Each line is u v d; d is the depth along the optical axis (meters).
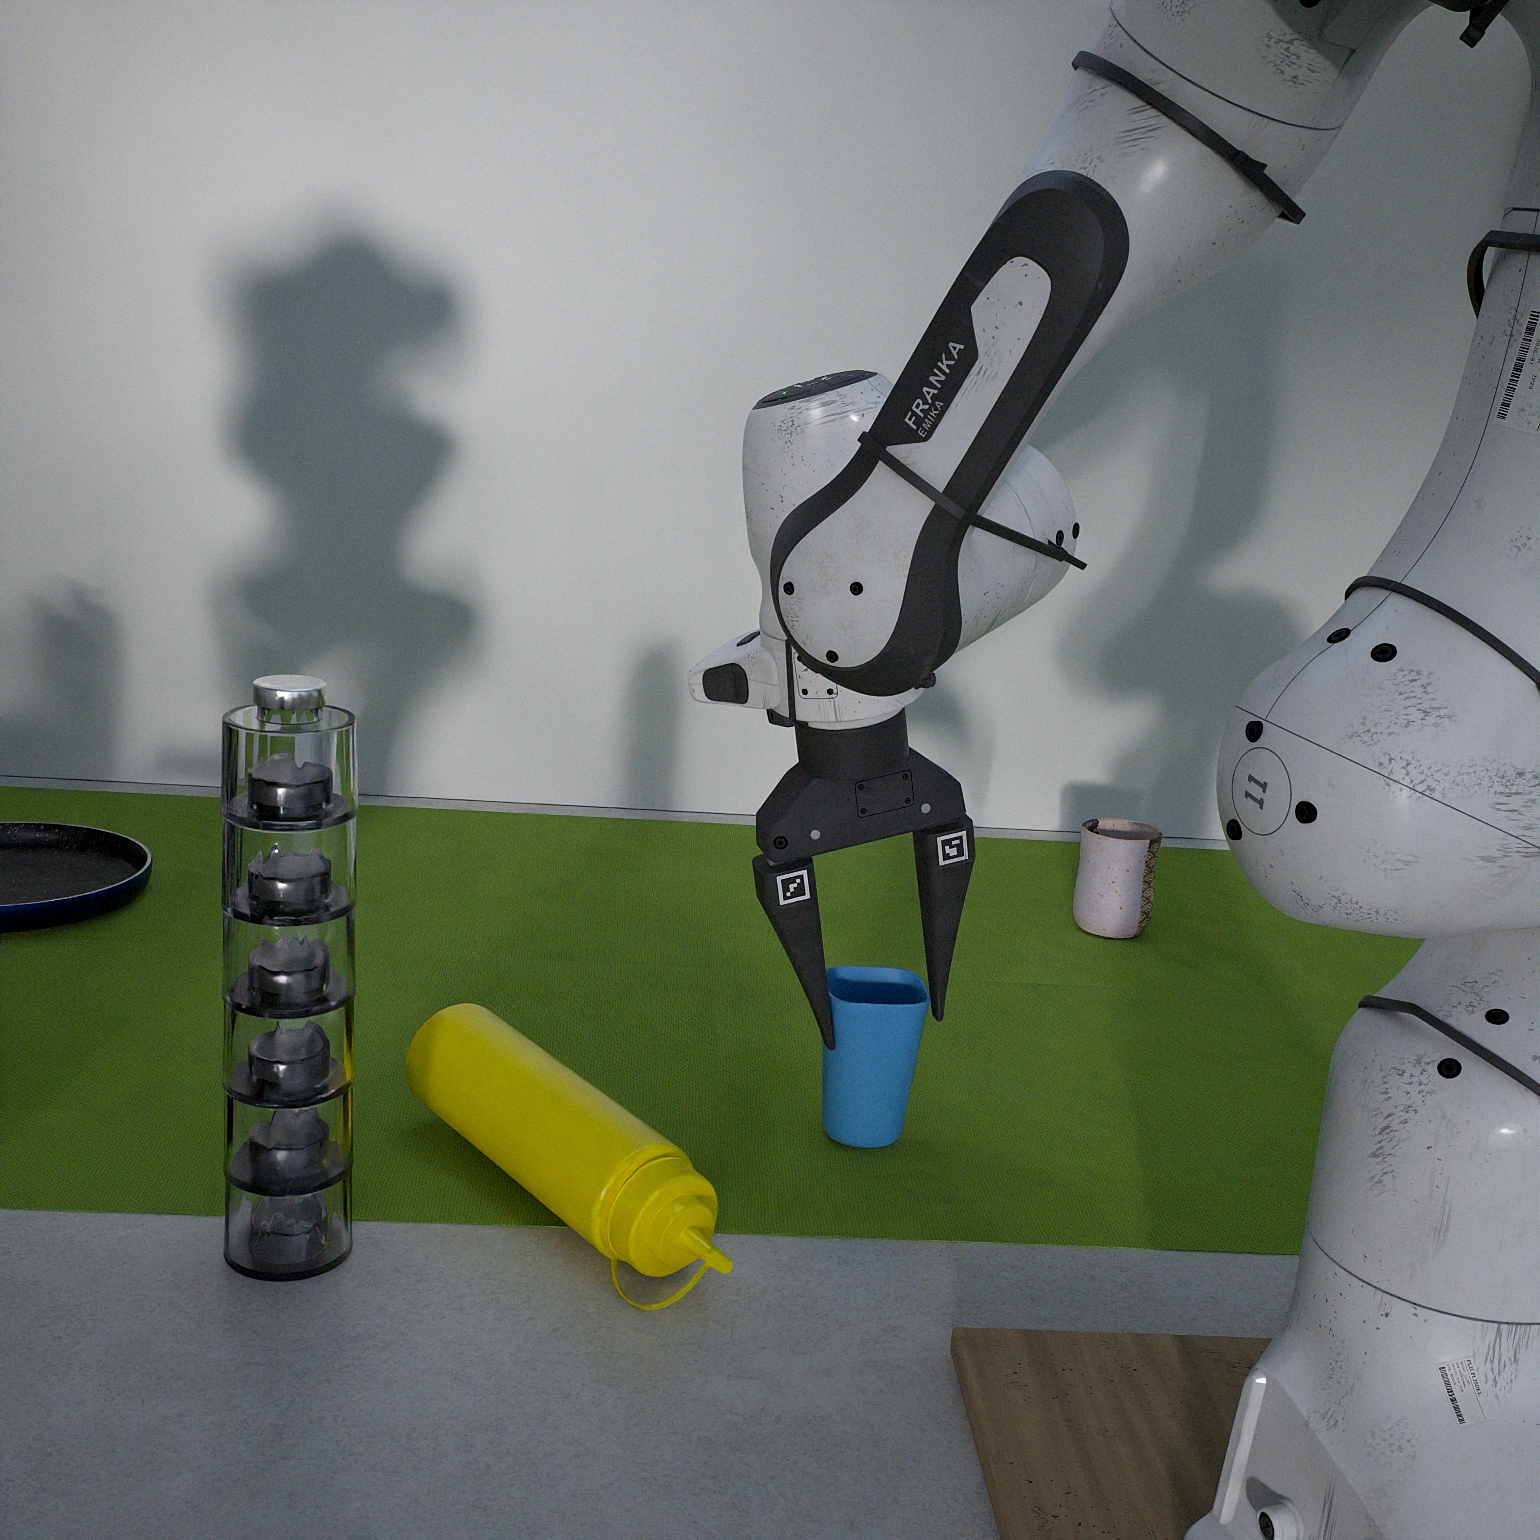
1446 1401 0.652
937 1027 1.293
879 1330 0.900
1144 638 1.791
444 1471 0.768
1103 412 1.734
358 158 1.640
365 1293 0.900
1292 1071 1.261
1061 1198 1.049
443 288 1.672
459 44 1.621
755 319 1.695
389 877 1.538
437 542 1.730
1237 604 1.788
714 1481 0.774
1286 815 0.592
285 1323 0.869
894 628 0.808
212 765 1.772
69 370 1.673
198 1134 1.052
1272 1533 0.687
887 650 0.814
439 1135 1.072
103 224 1.643
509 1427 0.801
